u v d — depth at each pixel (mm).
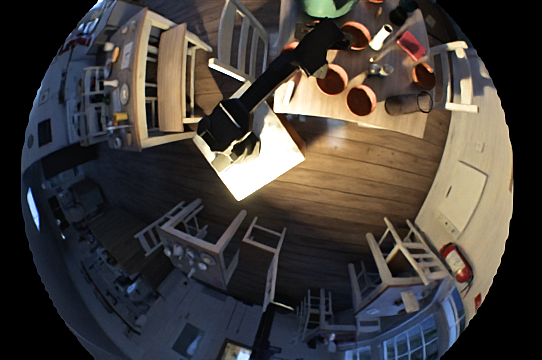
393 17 248
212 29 1025
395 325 1129
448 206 761
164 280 2785
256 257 1421
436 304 672
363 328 1081
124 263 1777
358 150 1191
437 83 682
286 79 246
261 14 887
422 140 955
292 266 2006
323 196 1455
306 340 1766
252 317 2682
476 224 425
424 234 1071
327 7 260
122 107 784
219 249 1183
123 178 2442
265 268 1466
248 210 1776
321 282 2022
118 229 2426
